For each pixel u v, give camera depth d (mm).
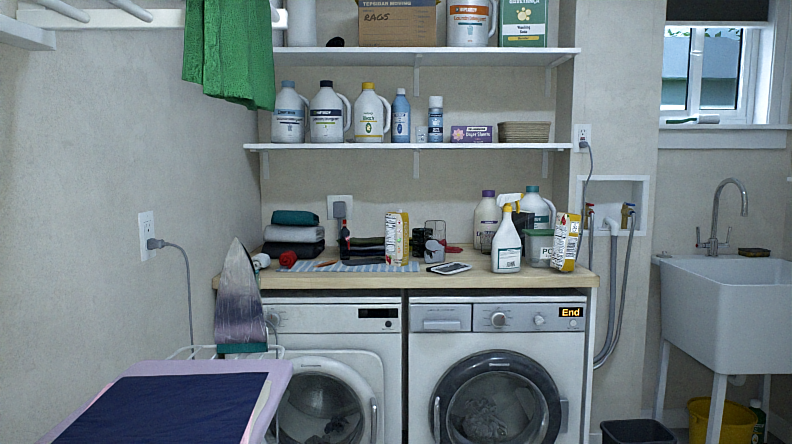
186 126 1487
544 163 2313
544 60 2130
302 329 1723
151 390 944
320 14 2227
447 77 2269
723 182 2219
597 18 2031
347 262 1872
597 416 2257
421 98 2280
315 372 1704
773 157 2333
